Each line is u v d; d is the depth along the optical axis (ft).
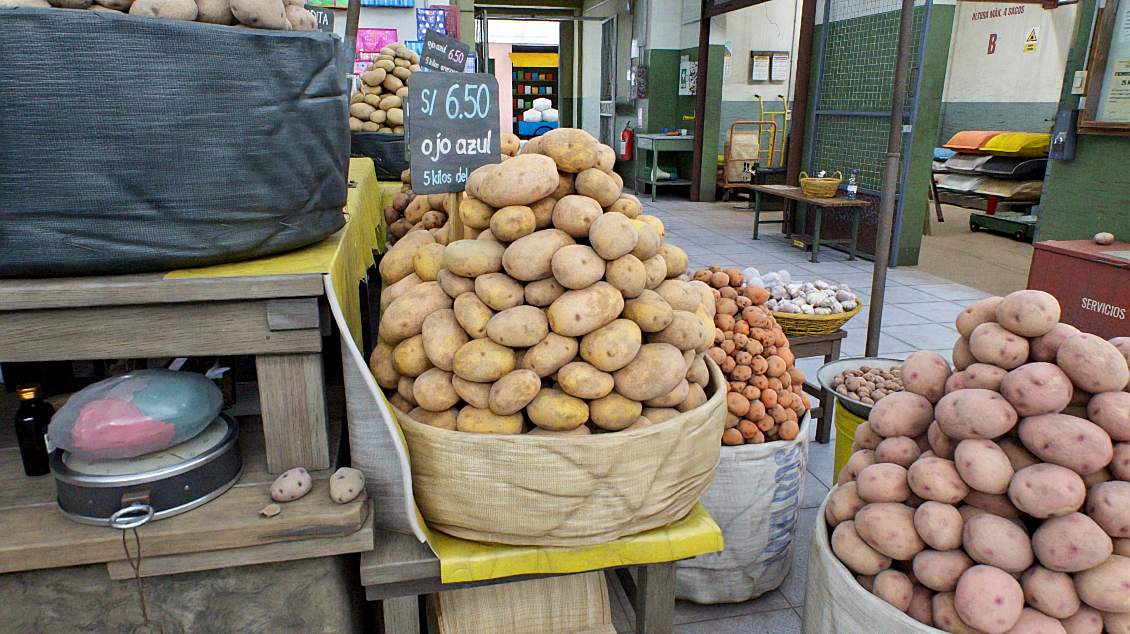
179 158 3.161
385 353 4.064
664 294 3.919
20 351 3.241
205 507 3.428
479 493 3.559
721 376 4.303
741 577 5.581
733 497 5.309
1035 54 28.749
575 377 3.507
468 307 3.654
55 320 3.237
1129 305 10.518
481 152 4.492
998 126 30.705
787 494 5.475
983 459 3.179
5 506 3.429
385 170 11.100
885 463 3.628
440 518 3.725
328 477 3.719
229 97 3.219
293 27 3.610
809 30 20.632
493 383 3.703
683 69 28.917
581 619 4.537
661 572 4.114
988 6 30.883
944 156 31.991
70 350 3.284
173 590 3.445
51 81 2.909
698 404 4.137
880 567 3.540
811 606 3.903
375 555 3.685
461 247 3.711
